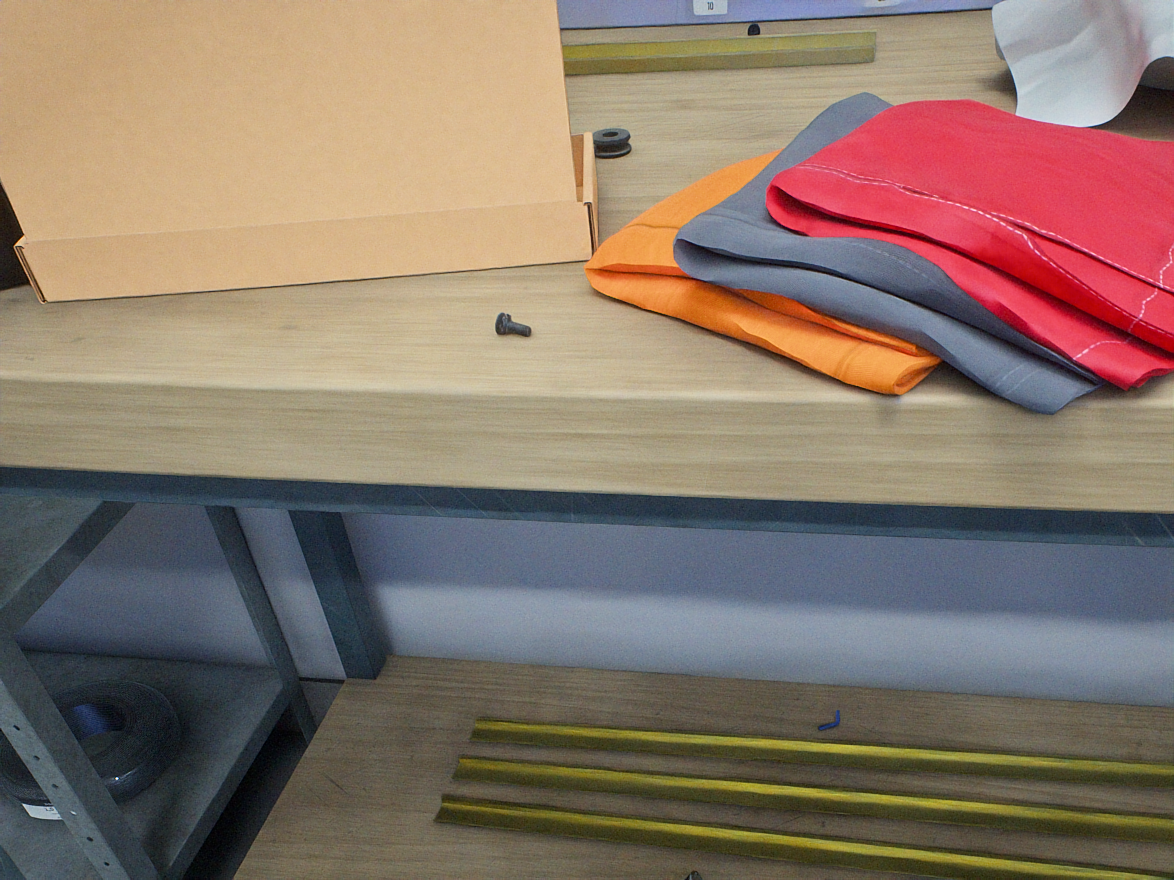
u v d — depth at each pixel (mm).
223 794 1365
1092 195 385
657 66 620
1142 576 1177
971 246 349
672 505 455
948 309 344
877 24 653
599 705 1323
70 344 417
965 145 406
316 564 1271
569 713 1317
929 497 369
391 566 1358
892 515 440
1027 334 338
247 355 401
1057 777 1180
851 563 1232
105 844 1161
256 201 422
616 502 459
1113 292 356
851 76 587
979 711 1269
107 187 419
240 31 391
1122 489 355
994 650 1279
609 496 458
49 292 443
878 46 621
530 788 1234
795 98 568
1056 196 379
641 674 1358
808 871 1124
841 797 1190
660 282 399
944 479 364
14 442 425
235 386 389
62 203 422
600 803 1210
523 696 1344
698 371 369
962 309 340
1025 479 358
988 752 1213
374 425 389
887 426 354
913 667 1318
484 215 427
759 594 1285
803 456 367
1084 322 346
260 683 1492
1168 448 343
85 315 436
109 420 409
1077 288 336
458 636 1419
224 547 1377
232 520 1336
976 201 372
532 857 1163
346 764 1282
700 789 1213
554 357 384
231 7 387
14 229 447
